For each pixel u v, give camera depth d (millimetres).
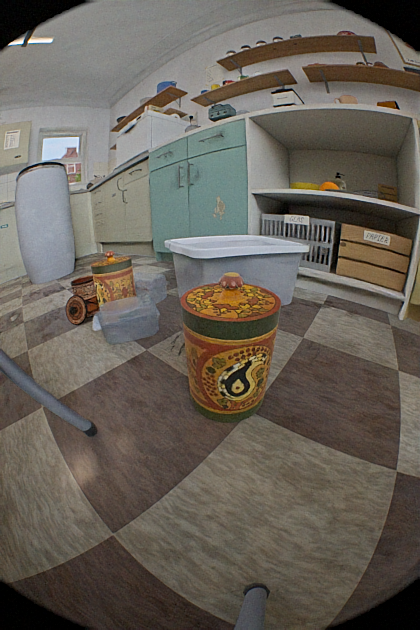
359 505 139
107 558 95
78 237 2155
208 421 318
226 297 275
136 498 188
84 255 2354
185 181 1053
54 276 1279
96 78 1089
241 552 120
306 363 440
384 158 661
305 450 249
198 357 271
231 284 262
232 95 1007
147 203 1429
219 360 254
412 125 243
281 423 303
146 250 1757
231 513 174
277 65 660
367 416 277
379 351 446
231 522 161
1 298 1013
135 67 1093
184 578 87
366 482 168
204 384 288
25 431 242
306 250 620
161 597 57
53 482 176
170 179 1115
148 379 412
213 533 148
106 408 333
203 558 115
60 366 431
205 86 1087
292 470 222
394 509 106
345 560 71
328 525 130
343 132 592
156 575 87
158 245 1422
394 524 84
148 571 91
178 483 216
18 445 210
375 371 380
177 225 1231
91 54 594
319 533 123
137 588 64
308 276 874
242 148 763
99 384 389
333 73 453
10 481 141
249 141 724
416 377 326
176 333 580
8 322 656
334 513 143
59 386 368
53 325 629
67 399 338
